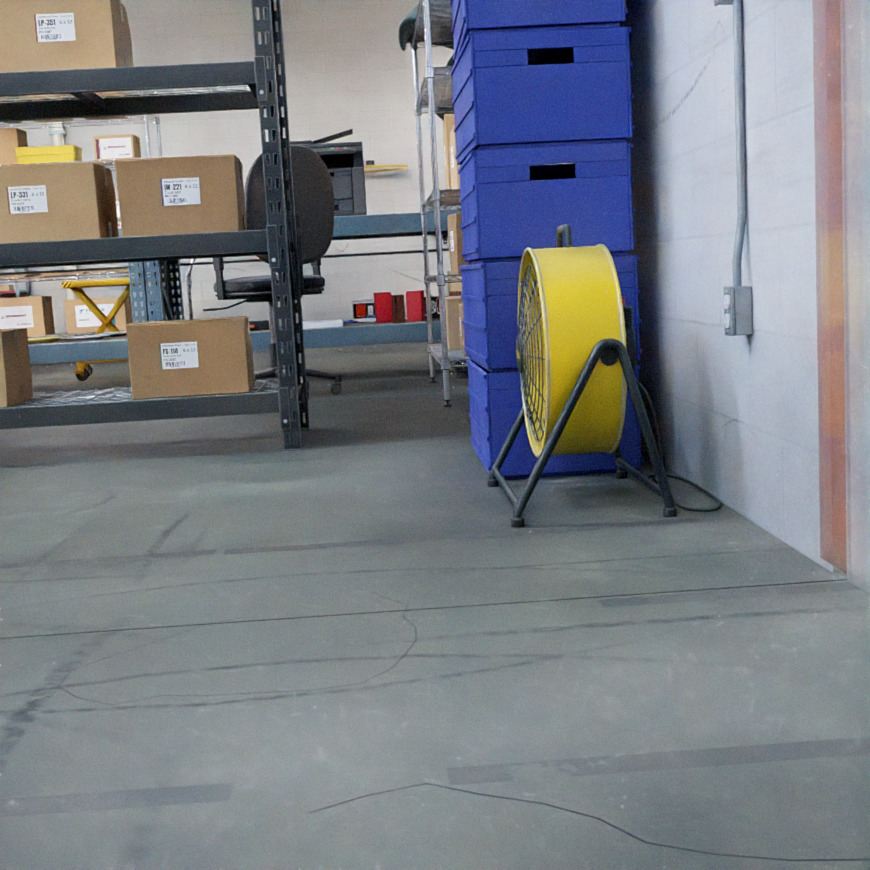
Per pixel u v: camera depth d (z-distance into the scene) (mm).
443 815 1296
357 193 6745
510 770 1402
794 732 1468
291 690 1718
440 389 6011
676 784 1341
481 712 1592
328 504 3117
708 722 1514
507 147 3204
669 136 3138
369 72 12642
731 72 2589
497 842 1228
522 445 3310
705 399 2952
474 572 2332
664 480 2722
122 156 9488
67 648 1982
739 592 2091
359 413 5154
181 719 1628
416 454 3895
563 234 3235
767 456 2509
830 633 1839
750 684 1640
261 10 3951
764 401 2506
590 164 3214
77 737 1583
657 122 3254
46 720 1652
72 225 4041
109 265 12743
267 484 3477
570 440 2822
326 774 1420
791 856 1167
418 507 3010
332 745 1508
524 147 3208
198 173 4044
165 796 1383
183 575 2438
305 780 1407
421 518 2873
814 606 1984
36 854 1259
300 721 1596
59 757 1518
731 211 2650
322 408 5435
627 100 3198
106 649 1964
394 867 1189
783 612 1960
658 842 1210
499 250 3233
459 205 6730
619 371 2715
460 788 1362
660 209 3281
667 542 2490
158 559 2594
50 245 4008
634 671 1718
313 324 6747
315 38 12567
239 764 1464
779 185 2336
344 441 4299
